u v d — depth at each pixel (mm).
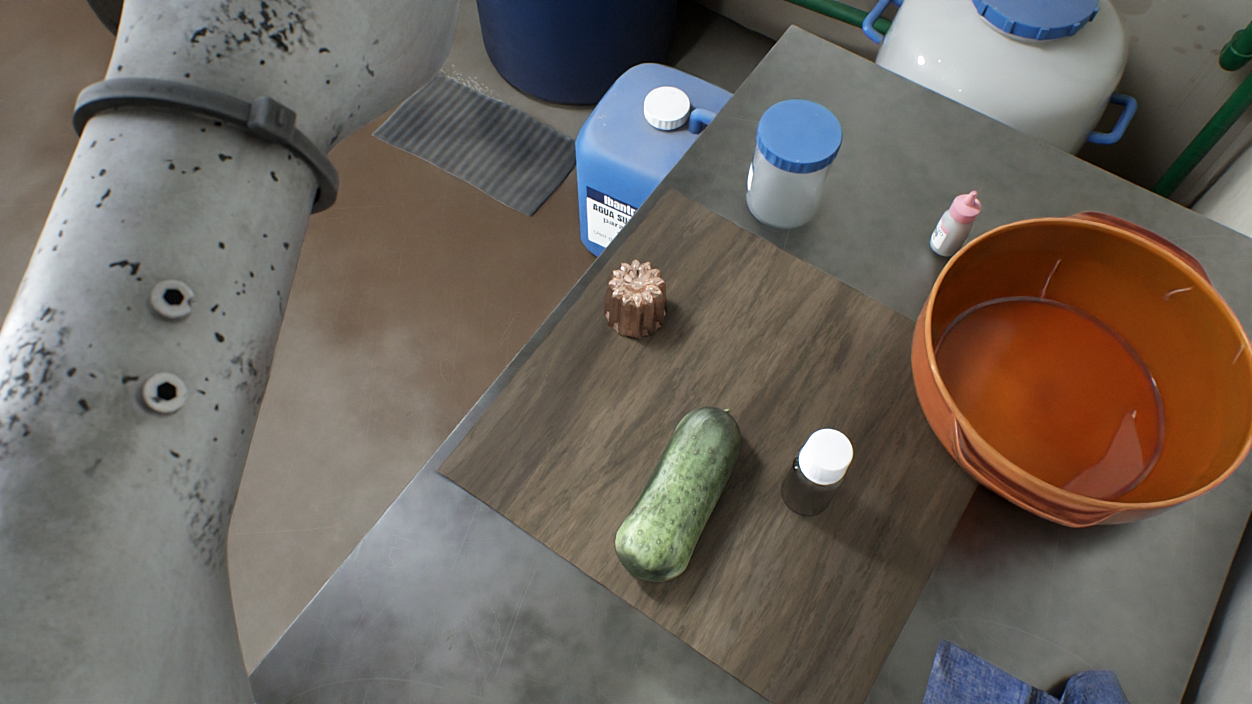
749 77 912
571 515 698
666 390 748
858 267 808
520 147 1983
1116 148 1835
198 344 143
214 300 147
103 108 156
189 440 138
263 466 1643
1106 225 724
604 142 1582
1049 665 652
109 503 128
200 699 134
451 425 1684
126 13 168
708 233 822
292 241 166
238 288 151
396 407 1700
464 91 2059
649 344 768
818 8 1857
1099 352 763
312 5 169
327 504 1611
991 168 861
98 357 134
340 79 178
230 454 146
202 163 152
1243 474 721
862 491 709
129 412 133
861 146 872
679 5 2201
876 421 737
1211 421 698
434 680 643
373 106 192
